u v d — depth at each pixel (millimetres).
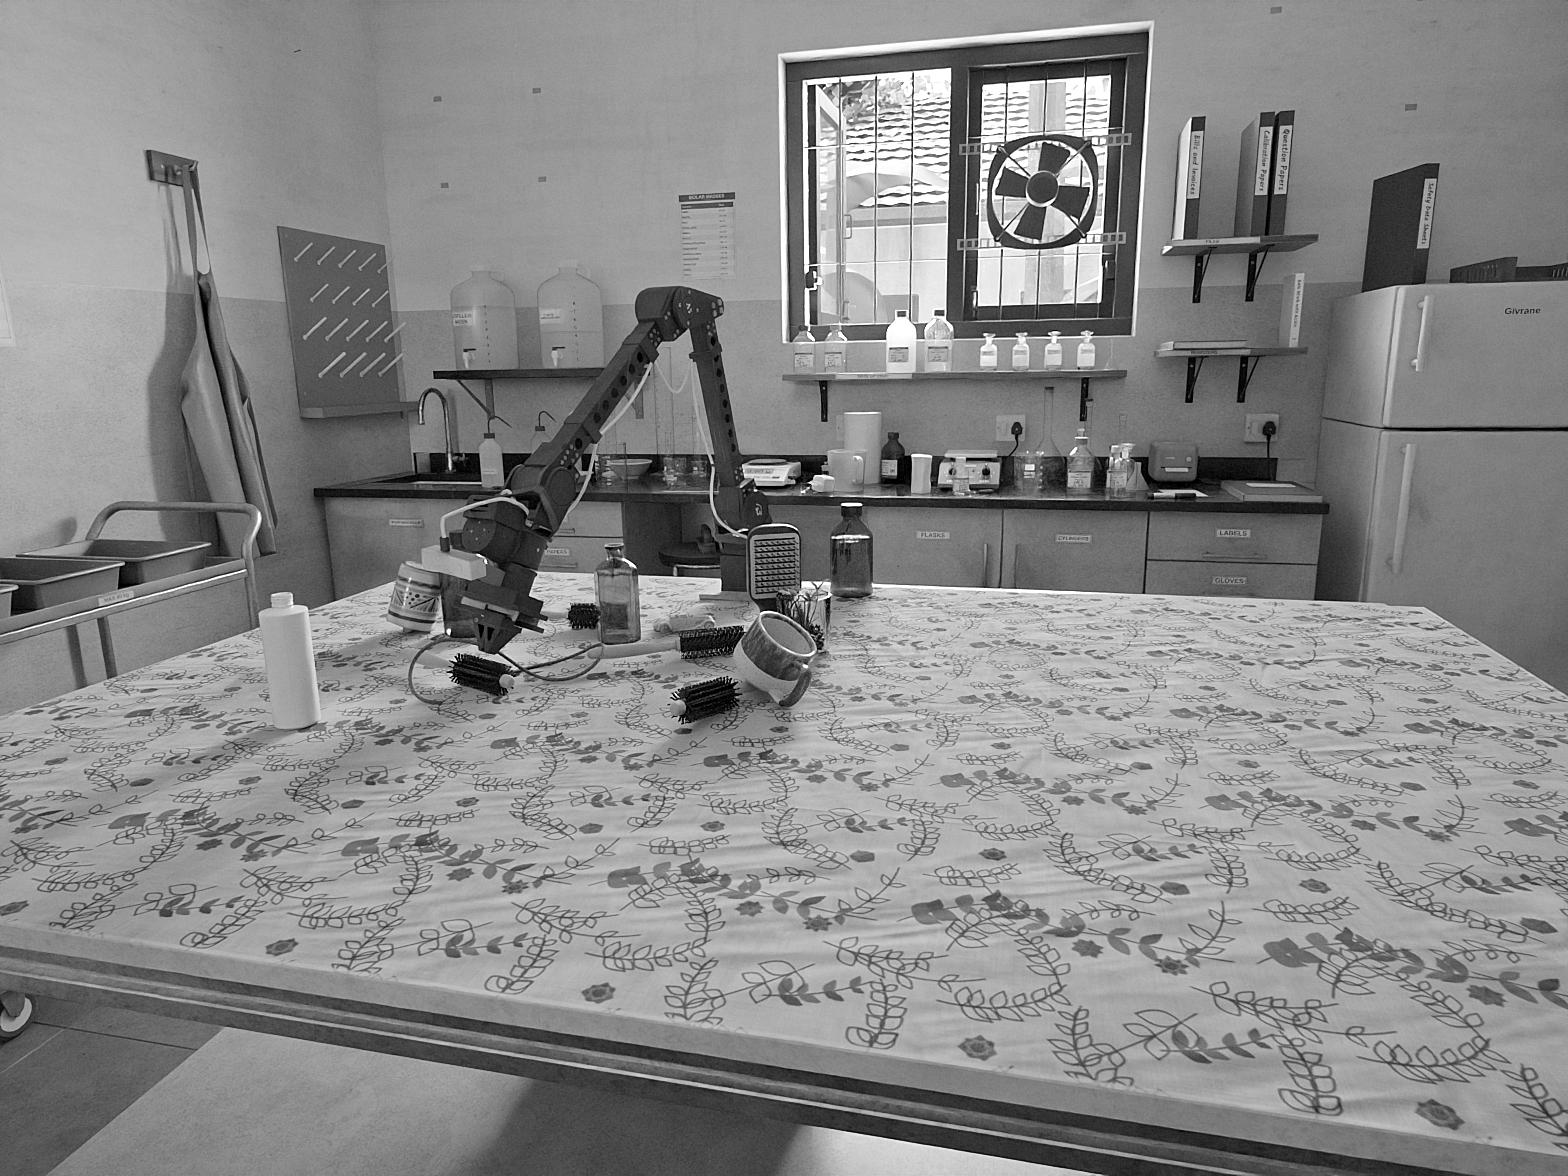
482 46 3558
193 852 874
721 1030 630
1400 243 2842
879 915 758
